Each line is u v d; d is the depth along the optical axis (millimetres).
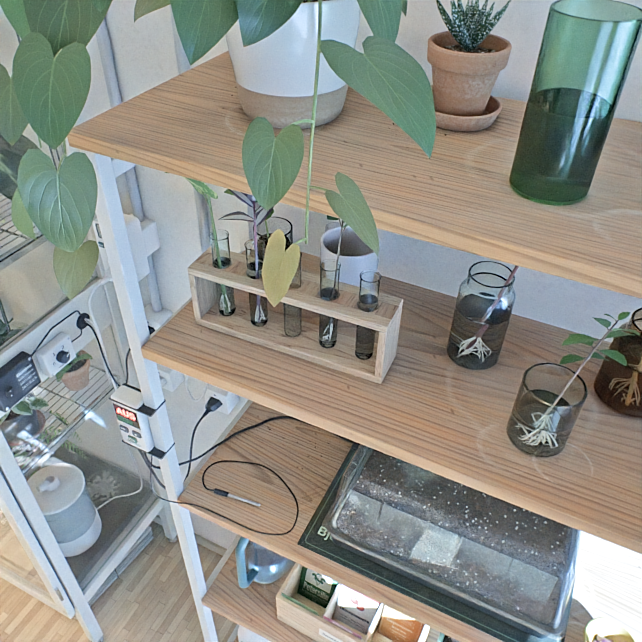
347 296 761
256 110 639
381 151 610
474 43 616
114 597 1812
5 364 1096
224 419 1456
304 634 1258
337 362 795
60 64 498
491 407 755
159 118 665
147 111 680
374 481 1044
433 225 506
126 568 1881
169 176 1069
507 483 671
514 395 771
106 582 1813
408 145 622
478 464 689
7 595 1812
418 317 885
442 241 510
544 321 899
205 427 1518
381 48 408
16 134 536
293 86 606
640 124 672
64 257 583
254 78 611
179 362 808
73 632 1734
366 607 1231
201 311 852
